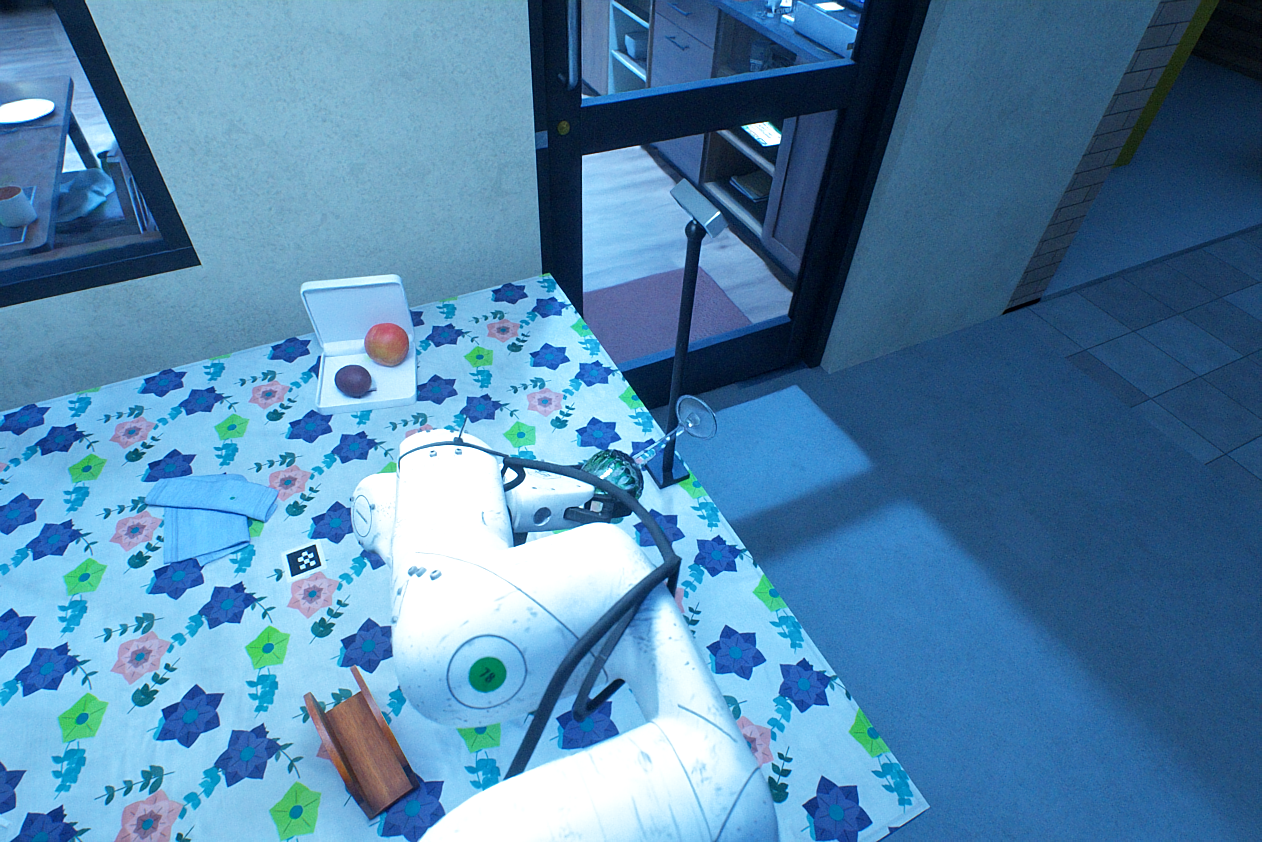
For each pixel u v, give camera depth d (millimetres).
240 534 1116
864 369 2699
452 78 1372
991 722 1783
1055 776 1697
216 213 1343
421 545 441
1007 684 1854
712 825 296
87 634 1008
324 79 1275
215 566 1093
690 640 352
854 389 2619
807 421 2496
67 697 945
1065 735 1766
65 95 2393
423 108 1386
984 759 1719
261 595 1062
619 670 371
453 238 1603
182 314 1441
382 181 1445
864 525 2194
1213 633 1977
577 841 287
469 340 1486
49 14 5069
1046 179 2470
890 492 2288
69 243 2420
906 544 2151
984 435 2481
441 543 427
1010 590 2052
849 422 2500
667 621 353
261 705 950
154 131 1209
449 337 1490
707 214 861
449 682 340
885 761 931
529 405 1361
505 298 1590
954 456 2407
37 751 896
